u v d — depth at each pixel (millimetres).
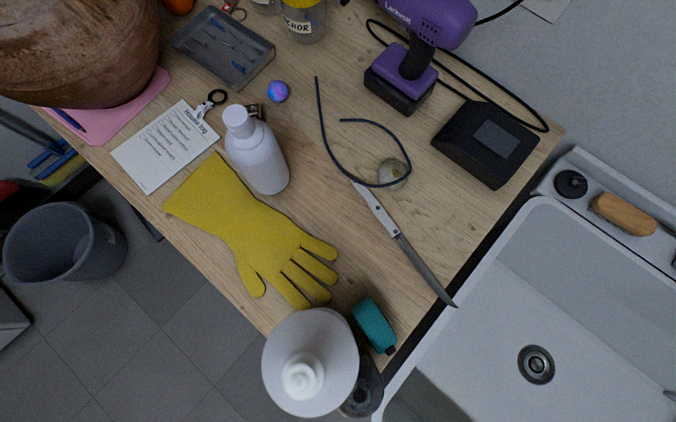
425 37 428
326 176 562
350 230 534
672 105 454
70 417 1258
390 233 519
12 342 1334
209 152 576
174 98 607
